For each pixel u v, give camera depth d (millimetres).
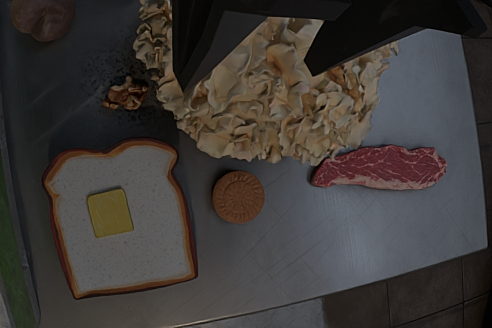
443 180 395
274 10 73
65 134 330
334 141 302
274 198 363
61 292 331
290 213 366
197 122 292
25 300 297
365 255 380
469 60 1261
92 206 308
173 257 323
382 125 381
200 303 353
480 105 1269
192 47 135
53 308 329
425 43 389
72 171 308
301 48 258
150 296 345
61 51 328
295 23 261
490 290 1296
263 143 281
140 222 318
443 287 1254
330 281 374
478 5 1270
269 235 363
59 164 306
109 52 336
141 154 318
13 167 322
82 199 310
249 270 360
